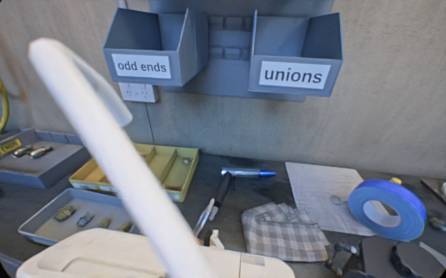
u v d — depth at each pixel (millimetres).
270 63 266
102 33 509
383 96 495
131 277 104
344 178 578
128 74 308
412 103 494
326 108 535
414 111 505
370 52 444
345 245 296
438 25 398
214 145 670
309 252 367
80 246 142
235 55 482
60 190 499
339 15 275
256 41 452
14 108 712
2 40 562
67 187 509
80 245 143
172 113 621
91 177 541
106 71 570
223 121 610
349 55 453
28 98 674
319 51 338
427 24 400
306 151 627
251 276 126
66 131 740
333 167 625
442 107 489
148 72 301
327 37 308
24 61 592
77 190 451
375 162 612
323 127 570
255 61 270
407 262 240
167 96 588
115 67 305
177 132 662
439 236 416
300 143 614
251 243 368
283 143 623
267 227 408
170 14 445
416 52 431
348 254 377
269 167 616
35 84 635
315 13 414
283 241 379
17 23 527
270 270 134
